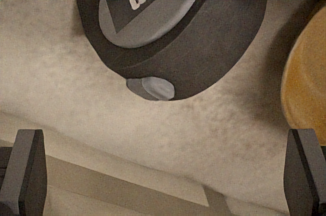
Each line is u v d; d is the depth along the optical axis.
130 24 0.277
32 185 0.190
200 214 0.452
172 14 0.263
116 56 0.279
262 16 0.279
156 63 0.269
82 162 0.401
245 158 0.440
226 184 0.449
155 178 0.436
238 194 0.460
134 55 0.272
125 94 0.373
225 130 0.416
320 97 0.406
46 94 0.359
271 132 0.428
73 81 0.357
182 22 0.262
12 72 0.340
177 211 0.437
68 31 0.334
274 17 0.361
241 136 0.422
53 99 0.363
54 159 0.387
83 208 0.373
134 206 0.409
